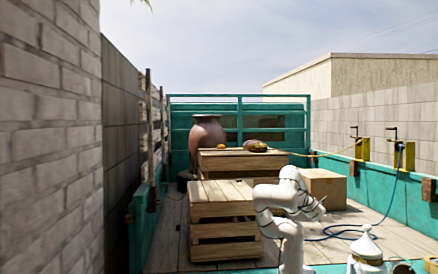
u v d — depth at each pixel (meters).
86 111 1.156
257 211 1.159
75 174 1.036
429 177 1.770
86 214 1.145
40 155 0.795
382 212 2.215
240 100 3.472
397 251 1.597
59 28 0.926
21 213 0.698
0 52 0.633
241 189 1.692
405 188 1.979
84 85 1.133
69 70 0.992
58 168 0.897
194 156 2.960
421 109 3.351
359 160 2.452
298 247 1.184
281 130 3.535
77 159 1.063
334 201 2.309
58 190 0.899
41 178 0.793
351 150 4.789
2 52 0.634
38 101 0.782
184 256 1.554
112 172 1.537
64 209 0.946
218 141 2.947
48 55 0.851
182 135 3.499
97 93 1.301
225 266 1.447
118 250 1.653
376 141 4.153
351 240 1.746
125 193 1.852
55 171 0.877
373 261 1.239
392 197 1.992
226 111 3.465
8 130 0.656
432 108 3.200
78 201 1.070
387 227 1.955
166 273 1.393
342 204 2.320
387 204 2.159
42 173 0.798
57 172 0.890
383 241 1.730
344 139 5.000
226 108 3.540
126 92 1.910
